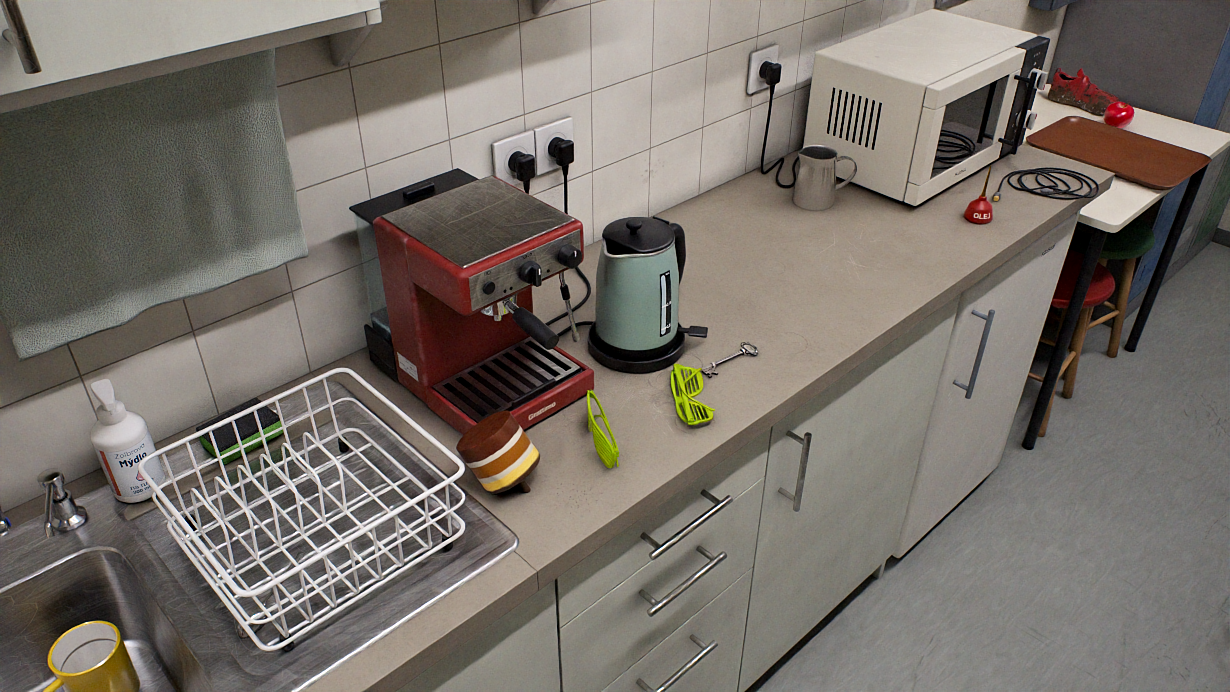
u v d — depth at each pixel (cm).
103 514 124.2
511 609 116.8
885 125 190.7
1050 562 236.6
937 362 190.7
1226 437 275.4
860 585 230.4
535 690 134.7
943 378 200.1
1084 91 280.3
